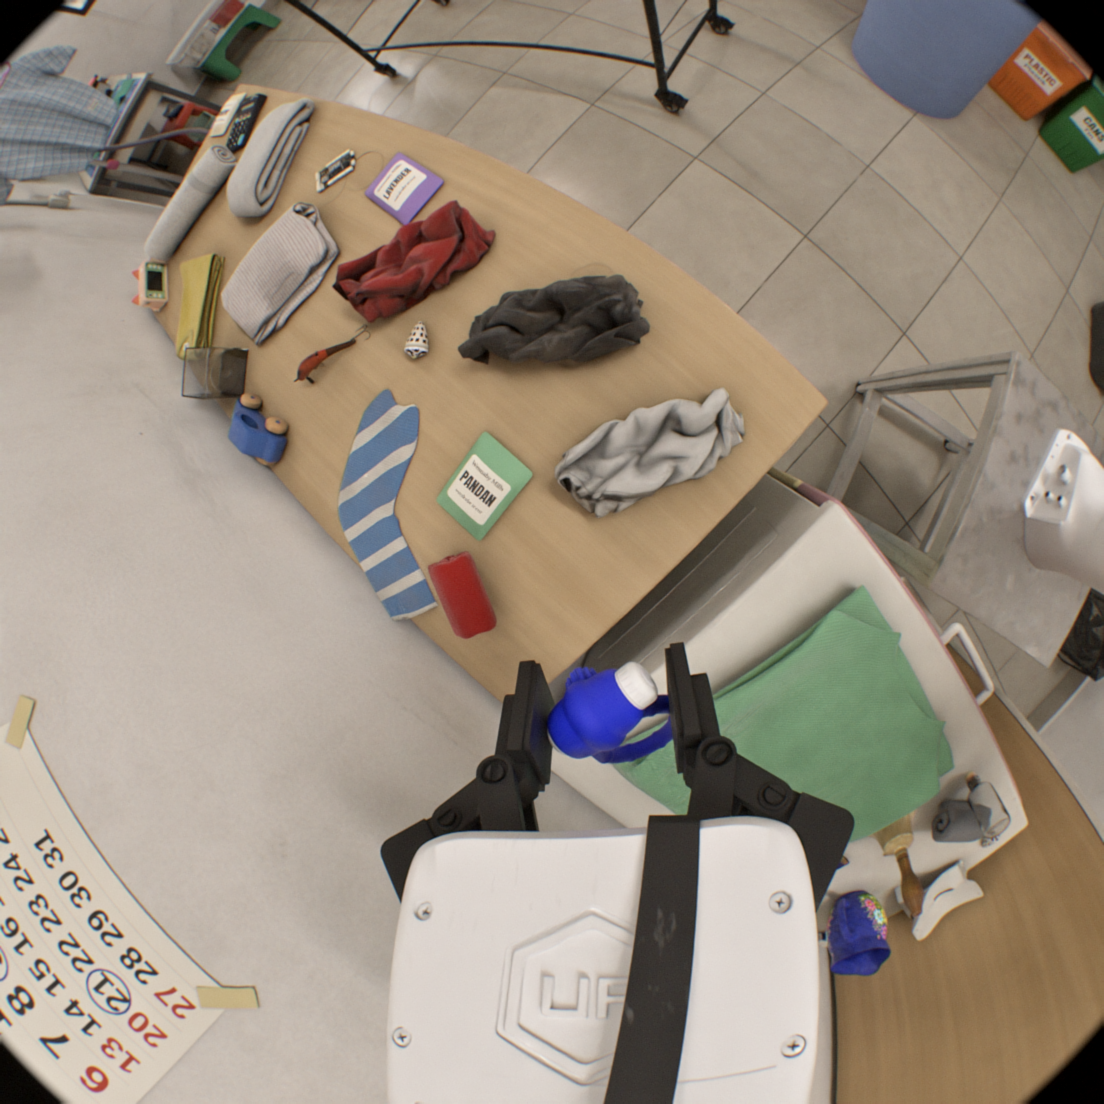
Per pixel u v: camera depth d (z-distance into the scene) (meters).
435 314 0.431
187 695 0.298
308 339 0.486
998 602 0.433
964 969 0.241
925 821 0.375
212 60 0.872
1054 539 0.326
